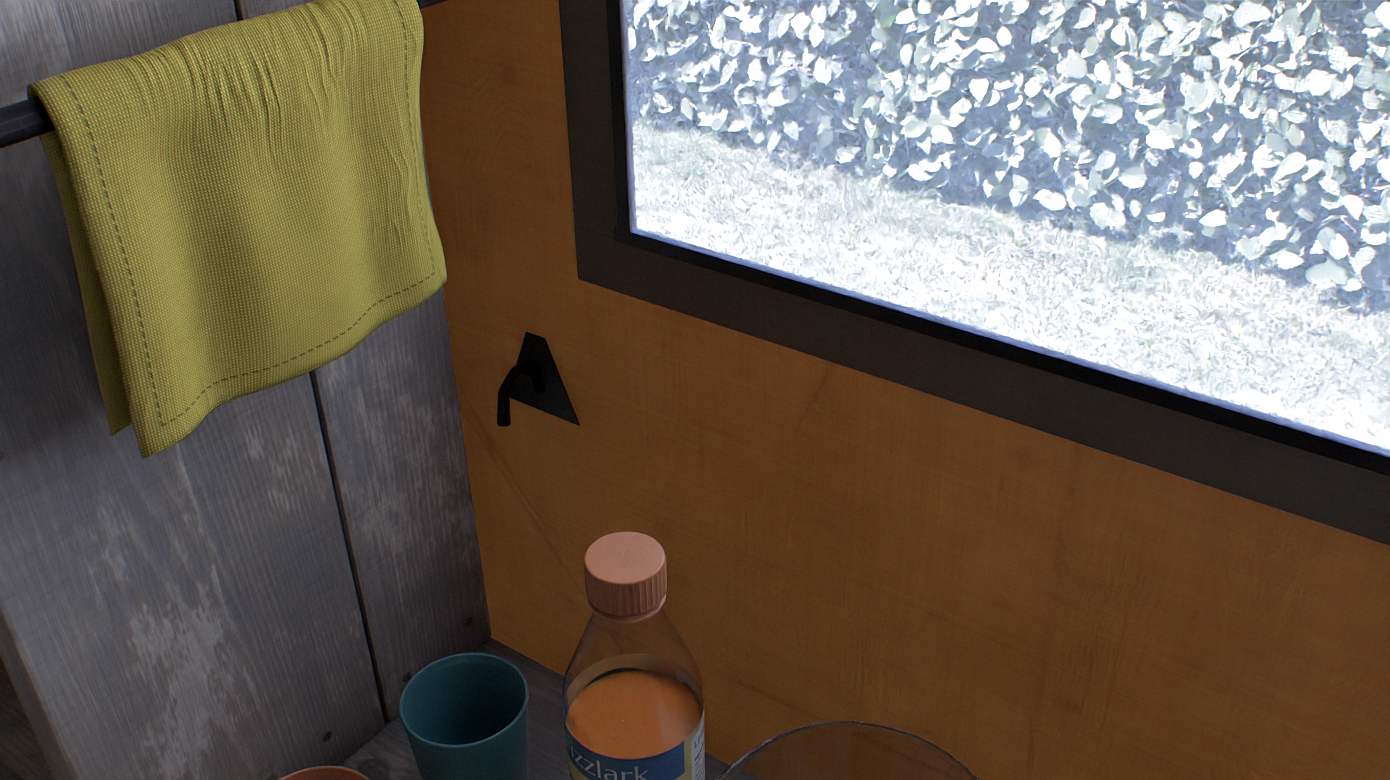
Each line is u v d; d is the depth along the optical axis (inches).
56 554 22.93
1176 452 22.41
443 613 33.33
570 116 27.43
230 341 21.90
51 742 24.35
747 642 32.43
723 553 31.34
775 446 28.46
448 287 32.92
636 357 29.84
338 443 28.20
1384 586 21.29
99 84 18.52
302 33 21.17
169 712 26.34
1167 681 24.93
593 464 32.74
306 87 21.29
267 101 20.74
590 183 27.99
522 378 32.47
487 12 27.60
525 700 28.23
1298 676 23.09
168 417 20.93
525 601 37.85
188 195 20.41
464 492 32.55
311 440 27.49
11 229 20.39
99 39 20.68
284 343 22.51
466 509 32.83
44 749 24.90
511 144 29.05
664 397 29.91
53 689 23.73
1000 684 27.71
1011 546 25.75
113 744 25.33
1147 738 25.91
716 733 35.16
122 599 24.48
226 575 26.57
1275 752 24.14
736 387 28.33
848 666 30.51
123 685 25.11
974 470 25.42
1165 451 22.53
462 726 30.43
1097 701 26.27
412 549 31.47
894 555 27.84
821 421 27.28
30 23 19.63
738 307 27.05
